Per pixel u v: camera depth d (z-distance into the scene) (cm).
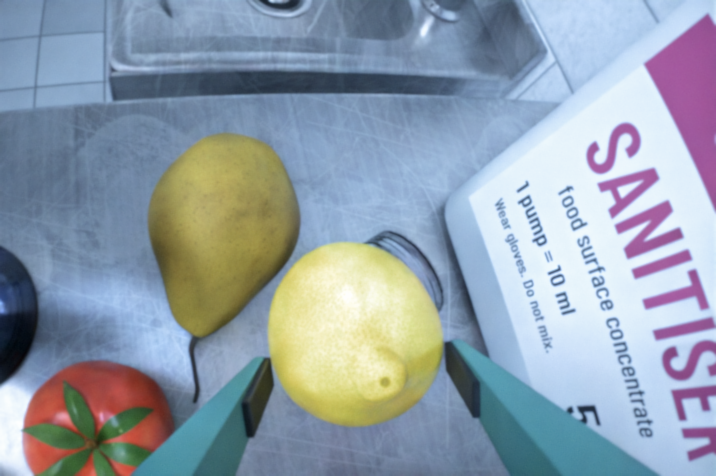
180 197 15.4
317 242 23.0
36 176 19.1
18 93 106.5
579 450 6.4
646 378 14.6
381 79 37.3
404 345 11.0
